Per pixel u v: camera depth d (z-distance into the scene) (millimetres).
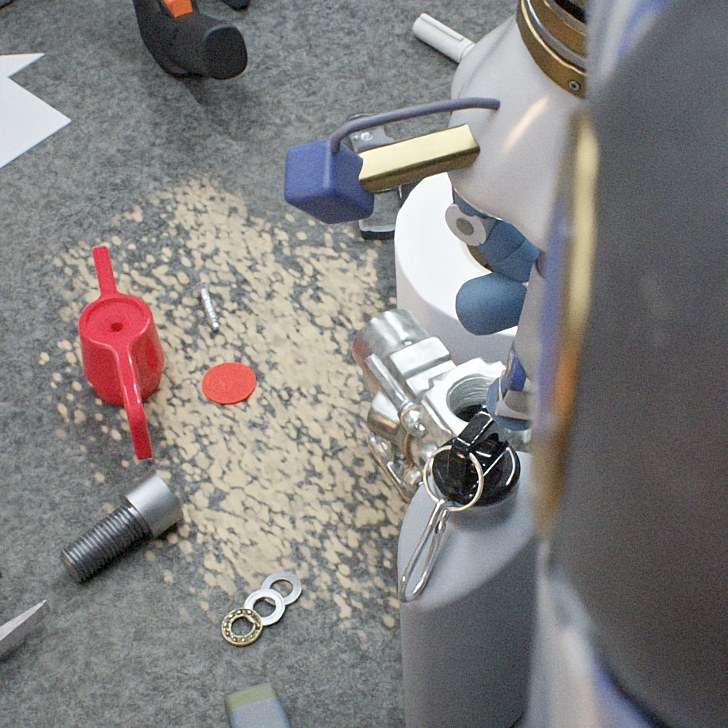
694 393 143
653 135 152
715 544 144
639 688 166
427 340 957
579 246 156
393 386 951
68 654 931
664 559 149
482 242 639
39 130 1203
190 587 956
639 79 160
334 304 1086
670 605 151
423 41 1248
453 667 819
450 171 569
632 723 176
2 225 1145
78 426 1033
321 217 551
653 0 188
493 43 569
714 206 143
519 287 642
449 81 1218
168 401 1042
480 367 908
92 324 1019
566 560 167
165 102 1217
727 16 152
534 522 173
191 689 914
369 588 951
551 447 160
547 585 191
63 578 963
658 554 150
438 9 1271
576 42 512
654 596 152
